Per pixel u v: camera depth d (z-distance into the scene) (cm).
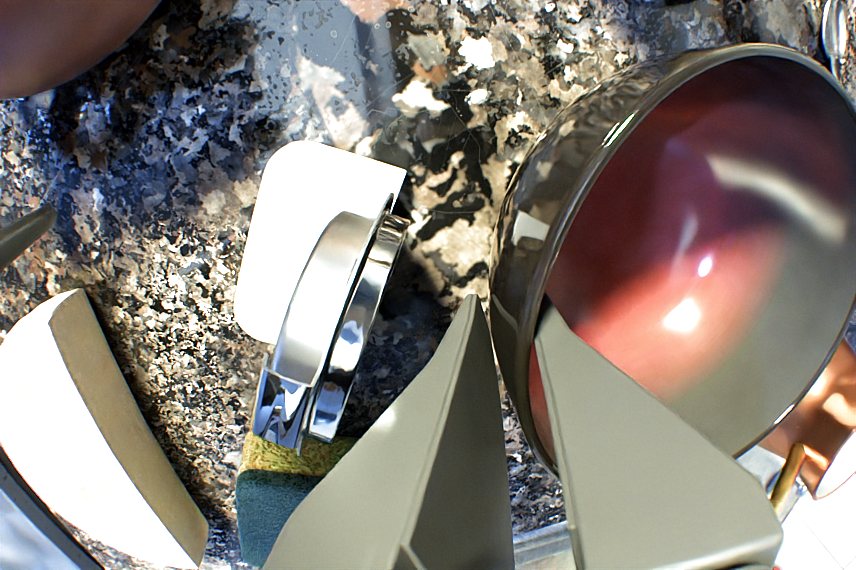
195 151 12.4
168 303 14.2
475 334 9.5
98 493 13.8
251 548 15.8
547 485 21.7
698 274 15.0
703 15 12.8
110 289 13.6
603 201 14.2
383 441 6.6
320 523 5.3
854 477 26.8
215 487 18.2
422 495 5.4
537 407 11.6
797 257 11.7
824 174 9.5
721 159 12.7
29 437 12.4
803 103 8.2
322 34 11.6
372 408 17.5
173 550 15.7
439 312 16.1
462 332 9.1
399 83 12.7
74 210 12.2
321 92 12.4
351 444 17.3
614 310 15.6
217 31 11.0
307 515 5.5
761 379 12.2
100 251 13.0
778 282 12.5
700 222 14.5
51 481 13.4
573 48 12.9
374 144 13.3
